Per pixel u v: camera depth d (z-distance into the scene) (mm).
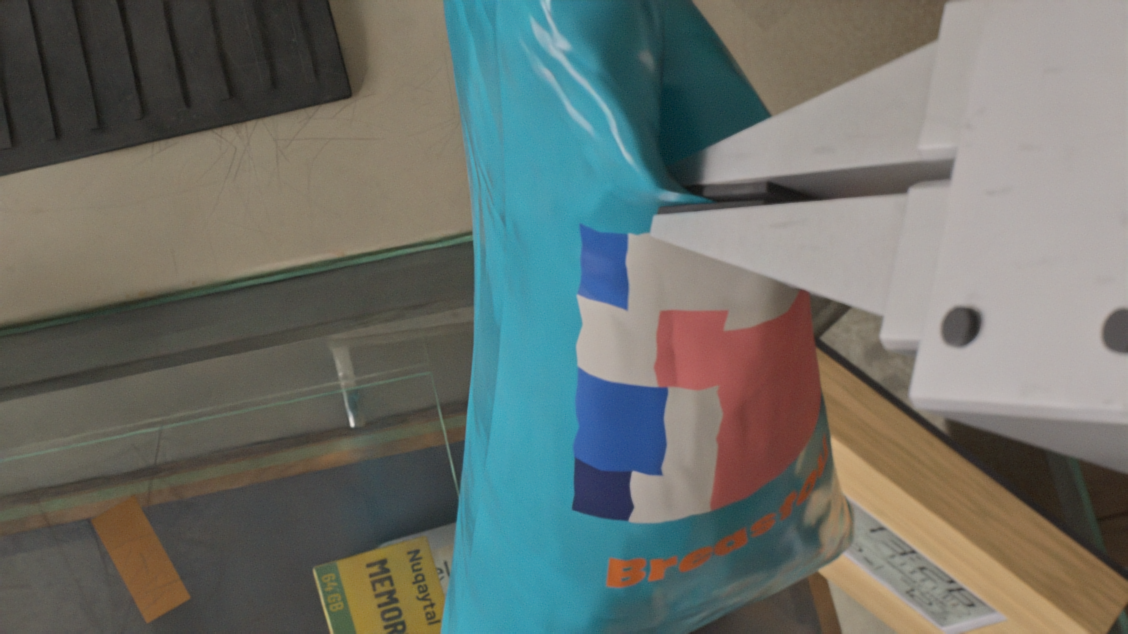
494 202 447
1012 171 283
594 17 383
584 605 476
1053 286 270
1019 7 290
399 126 825
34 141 819
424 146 822
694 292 402
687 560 467
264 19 833
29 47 829
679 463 436
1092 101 273
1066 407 263
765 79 830
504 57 410
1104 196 267
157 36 831
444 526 1120
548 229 415
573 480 450
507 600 491
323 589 937
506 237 442
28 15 833
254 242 811
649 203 384
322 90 825
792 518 483
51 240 812
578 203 399
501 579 490
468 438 502
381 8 839
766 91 829
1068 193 272
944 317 284
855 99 337
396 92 829
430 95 828
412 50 834
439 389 1126
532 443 454
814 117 346
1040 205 276
